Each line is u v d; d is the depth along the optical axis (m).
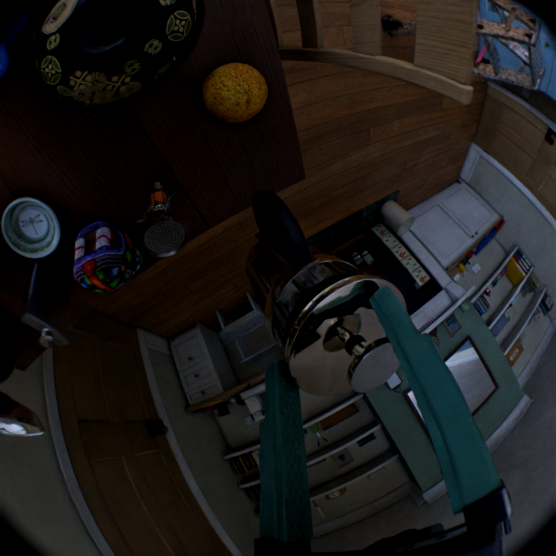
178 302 1.715
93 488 0.474
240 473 1.658
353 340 0.112
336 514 1.306
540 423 0.625
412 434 1.300
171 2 0.056
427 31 0.119
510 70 0.372
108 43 0.059
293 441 0.088
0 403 0.113
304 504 0.063
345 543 0.894
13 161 0.110
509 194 1.616
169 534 0.573
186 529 0.695
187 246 1.338
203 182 0.290
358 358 0.092
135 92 0.108
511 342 1.420
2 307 0.203
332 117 1.052
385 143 1.359
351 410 1.648
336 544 0.923
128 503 0.572
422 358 0.064
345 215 1.846
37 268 0.195
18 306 0.230
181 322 1.956
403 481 1.327
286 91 0.230
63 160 0.159
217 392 1.715
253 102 0.199
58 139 0.138
